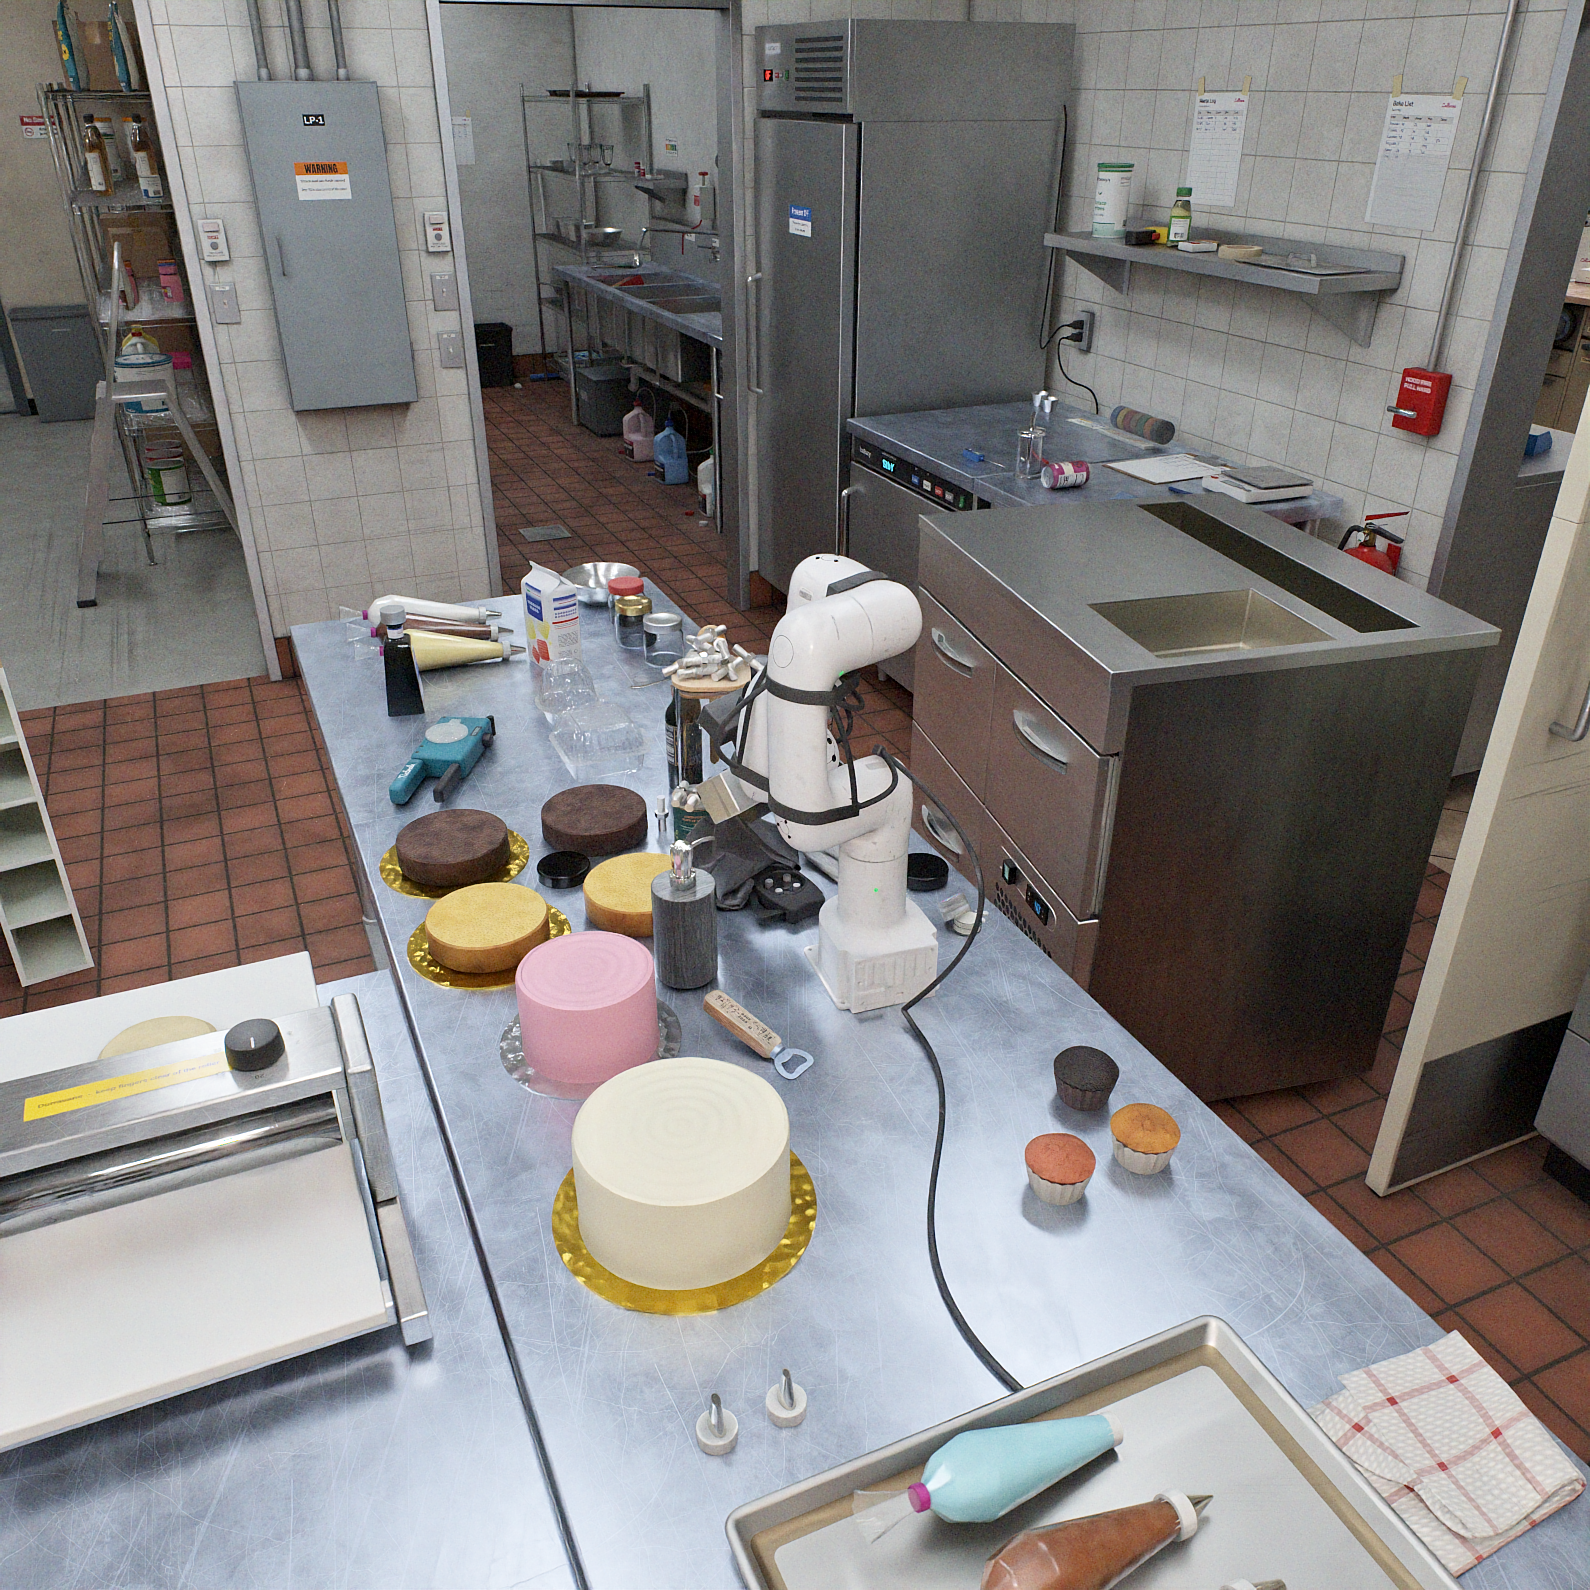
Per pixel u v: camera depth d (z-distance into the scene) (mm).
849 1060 1457
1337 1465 1010
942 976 1469
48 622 5129
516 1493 1010
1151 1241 1231
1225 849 2348
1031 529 2779
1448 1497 993
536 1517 993
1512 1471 1009
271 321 4150
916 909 1586
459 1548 972
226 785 3949
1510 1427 1031
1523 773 2077
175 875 3502
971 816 2800
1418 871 2500
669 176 7485
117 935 3255
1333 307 3269
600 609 2698
